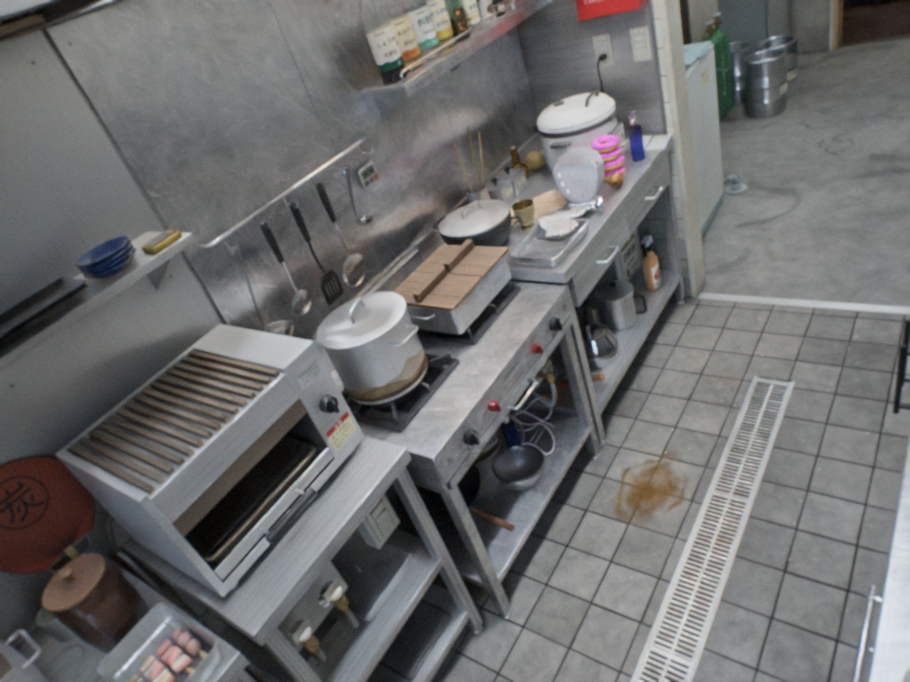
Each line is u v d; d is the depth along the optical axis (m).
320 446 1.491
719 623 1.754
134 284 1.505
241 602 1.297
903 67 4.247
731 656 1.677
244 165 1.694
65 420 1.420
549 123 2.398
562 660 1.808
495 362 1.758
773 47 4.243
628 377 2.660
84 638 1.245
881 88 4.097
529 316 1.888
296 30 1.772
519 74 2.660
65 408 1.417
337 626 1.614
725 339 2.663
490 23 2.213
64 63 1.338
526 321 1.871
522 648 1.870
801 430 2.180
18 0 0.722
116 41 1.407
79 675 1.276
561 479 2.132
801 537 1.878
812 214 3.198
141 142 1.476
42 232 1.340
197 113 1.574
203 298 1.650
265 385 1.330
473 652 1.907
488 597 2.041
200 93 1.574
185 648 1.244
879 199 3.123
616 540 2.062
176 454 1.228
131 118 1.452
